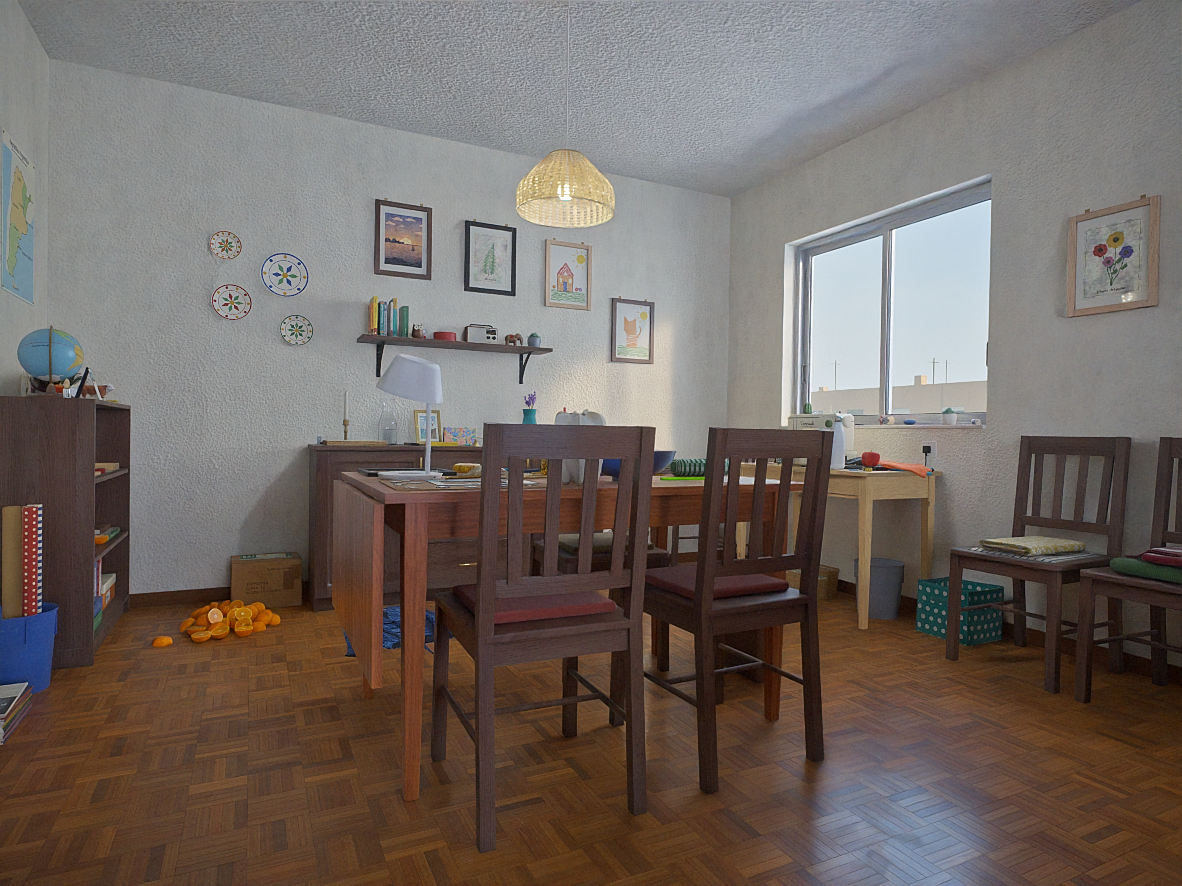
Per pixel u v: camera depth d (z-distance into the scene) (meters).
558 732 2.073
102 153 3.334
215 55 3.193
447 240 4.087
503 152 4.231
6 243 2.700
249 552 3.649
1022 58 3.108
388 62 3.230
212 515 3.569
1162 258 2.623
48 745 1.937
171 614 3.310
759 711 2.255
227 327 3.584
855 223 4.031
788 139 3.998
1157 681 2.556
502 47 3.089
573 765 1.869
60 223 3.267
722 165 4.398
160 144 3.439
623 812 1.641
